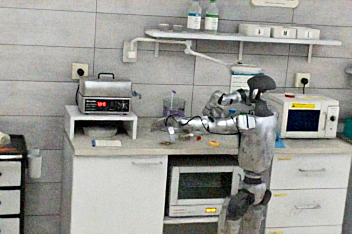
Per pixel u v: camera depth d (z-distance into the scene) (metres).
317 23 4.085
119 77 3.667
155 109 3.909
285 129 3.816
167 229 4.094
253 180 3.337
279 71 4.084
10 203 3.310
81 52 3.709
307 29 4.039
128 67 3.806
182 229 4.123
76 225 3.427
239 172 3.674
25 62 3.634
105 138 3.564
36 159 3.355
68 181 3.530
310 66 4.138
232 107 4.048
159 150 3.438
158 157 3.473
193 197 3.766
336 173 3.809
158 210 3.541
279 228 3.783
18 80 3.644
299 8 4.028
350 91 4.260
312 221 3.836
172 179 3.568
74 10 3.646
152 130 3.461
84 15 3.668
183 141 3.627
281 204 3.751
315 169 3.763
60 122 3.764
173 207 3.609
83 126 3.787
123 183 3.450
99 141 3.458
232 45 3.958
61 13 3.630
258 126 3.213
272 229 3.771
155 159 3.471
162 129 3.508
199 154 3.839
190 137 3.665
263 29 3.781
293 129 4.038
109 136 3.604
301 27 4.030
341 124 4.275
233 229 3.315
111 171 3.416
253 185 3.320
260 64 4.037
